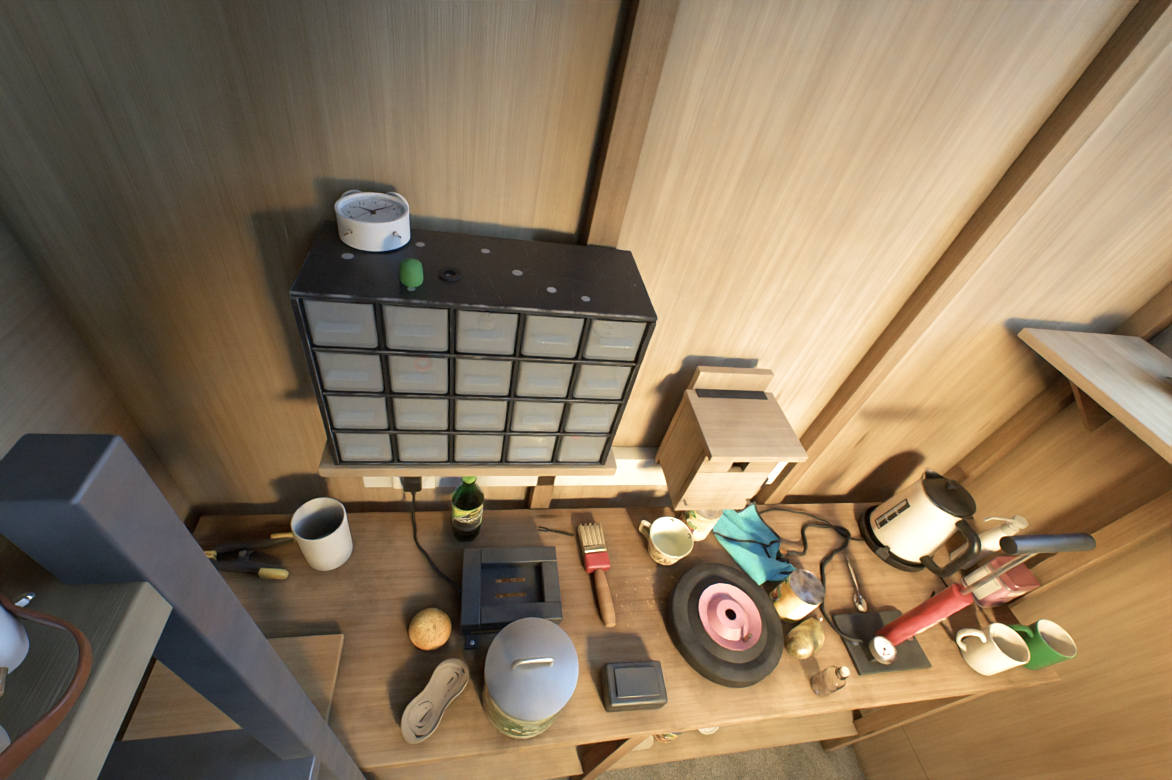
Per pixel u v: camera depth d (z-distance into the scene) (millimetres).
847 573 1193
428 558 1027
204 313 734
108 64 514
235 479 1012
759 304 864
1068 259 884
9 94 521
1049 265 888
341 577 976
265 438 939
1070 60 639
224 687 300
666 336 888
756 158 677
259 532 1010
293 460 994
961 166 726
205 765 441
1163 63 658
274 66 534
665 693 890
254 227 654
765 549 1186
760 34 573
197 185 608
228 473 996
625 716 892
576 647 961
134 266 670
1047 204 794
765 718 940
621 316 579
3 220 607
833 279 846
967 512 1110
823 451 1232
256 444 947
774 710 944
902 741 1540
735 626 988
